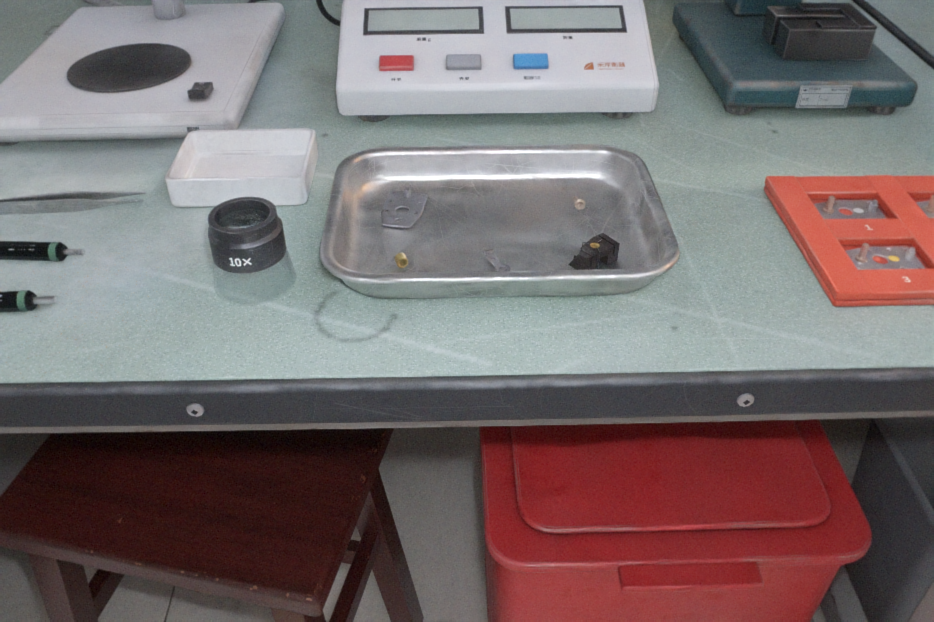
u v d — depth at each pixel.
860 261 0.474
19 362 0.420
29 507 0.765
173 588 1.196
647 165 0.577
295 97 0.669
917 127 0.624
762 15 0.732
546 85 0.604
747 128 0.622
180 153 0.550
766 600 0.752
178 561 0.719
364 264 0.485
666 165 0.577
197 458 0.812
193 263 0.488
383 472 1.365
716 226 0.516
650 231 0.486
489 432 0.807
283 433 0.838
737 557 0.694
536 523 0.714
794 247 0.498
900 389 0.417
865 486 1.063
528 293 0.453
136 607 1.170
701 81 0.691
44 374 0.413
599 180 0.552
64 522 0.752
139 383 0.410
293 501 0.771
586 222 0.519
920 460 1.106
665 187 0.554
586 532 0.710
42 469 0.801
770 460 0.766
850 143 0.603
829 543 0.703
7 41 0.778
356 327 0.441
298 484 0.787
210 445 0.826
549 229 0.513
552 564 0.691
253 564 0.717
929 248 0.477
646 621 0.770
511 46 0.621
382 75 0.607
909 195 0.530
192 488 0.783
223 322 0.444
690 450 0.777
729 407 0.423
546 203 0.537
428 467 1.373
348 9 0.640
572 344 0.429
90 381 0.411
